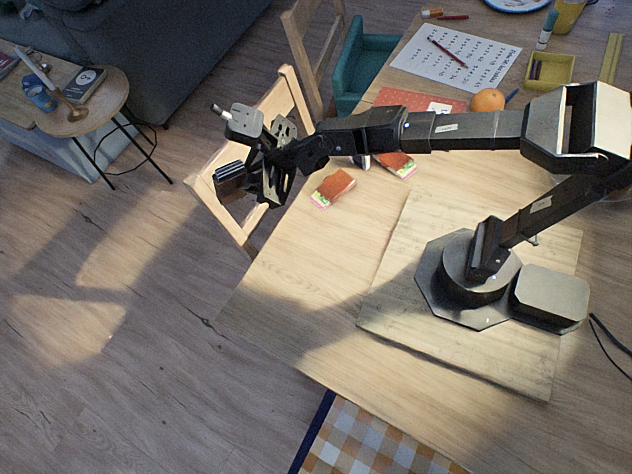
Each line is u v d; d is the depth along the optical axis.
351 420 0.960
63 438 1.521
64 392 1.607
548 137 0.392
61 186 2.168
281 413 1.439
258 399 1.475
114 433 1.500
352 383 0.740
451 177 0.919
